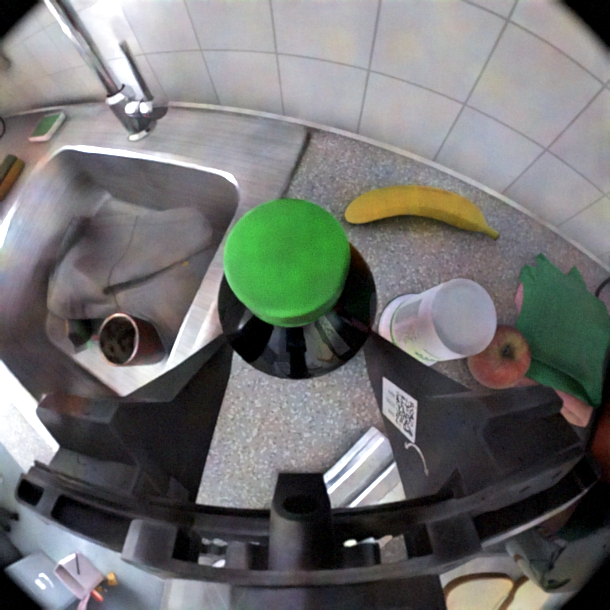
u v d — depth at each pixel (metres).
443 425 0.063
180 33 0.204
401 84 0.208
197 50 0.228
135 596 0.868
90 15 0.162
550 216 0.258
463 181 0.288
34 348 0.369
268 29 0.188
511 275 0.262
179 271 0.432
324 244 0.059
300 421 0.242
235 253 0.060
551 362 0.210
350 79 0.225
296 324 0.070
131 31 0.198
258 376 0.252
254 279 0.058
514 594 0.154
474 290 0.164
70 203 0.427
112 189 0.457
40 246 0.391
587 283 0.255
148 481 0.055
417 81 0.197
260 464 0.235
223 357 0.109
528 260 0.265
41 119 0.353
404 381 0.085
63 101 0.353
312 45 0.197
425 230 0.275
